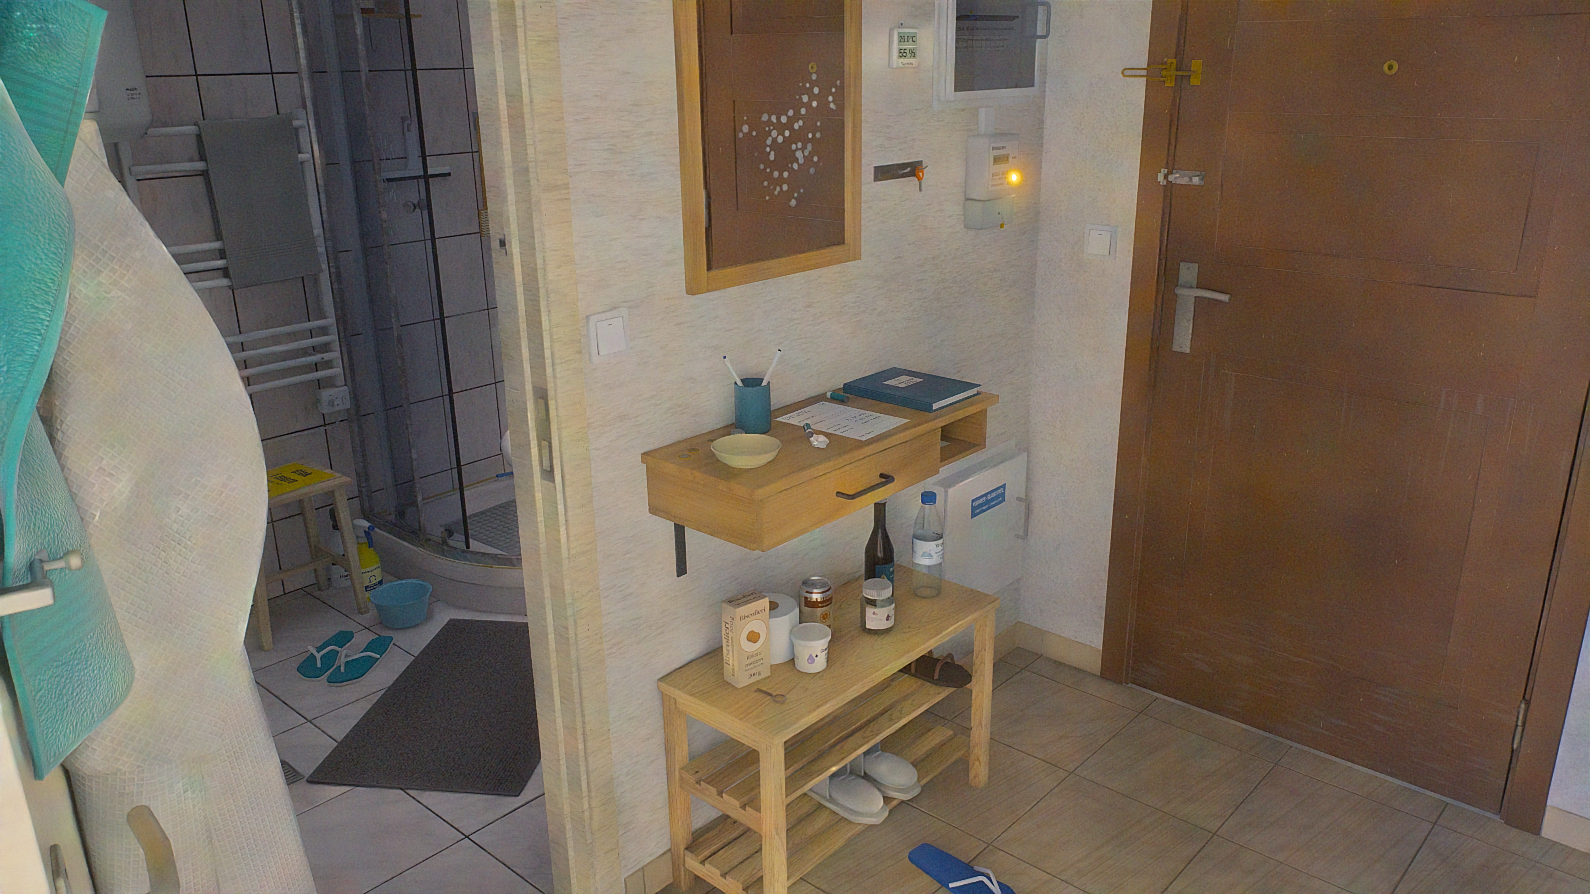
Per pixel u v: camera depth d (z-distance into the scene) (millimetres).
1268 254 2521
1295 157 2431
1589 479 2208
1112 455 2889
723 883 2217
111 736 1076
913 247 2508
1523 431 2272
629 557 2074
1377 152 2325
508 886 2330
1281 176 2459
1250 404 2626
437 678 3089
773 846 2073
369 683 3090
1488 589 2386
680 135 1951
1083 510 2985
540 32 1709
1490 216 2222
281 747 2814
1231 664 2814
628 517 2052
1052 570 3095
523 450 1957
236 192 3153
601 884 2176
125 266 1062
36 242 682
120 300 1056
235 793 1306
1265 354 2573
